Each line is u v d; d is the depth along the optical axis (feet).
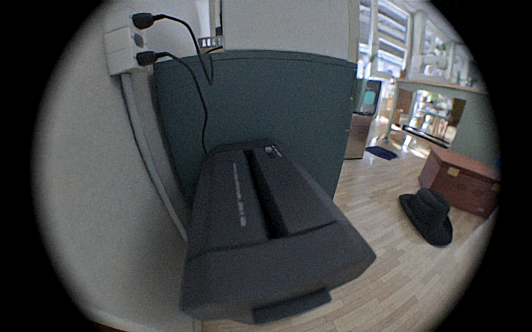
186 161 1.255
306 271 0.349
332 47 1.079
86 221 0.346
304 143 1.443
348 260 0.361
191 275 0.368
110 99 0.517
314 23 0.948
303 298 0.386
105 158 0.496
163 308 0.613
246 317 0.565
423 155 3.845
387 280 1.142
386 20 9.929
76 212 0.311
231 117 1.171
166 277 0.782
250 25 0.886
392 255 1.380
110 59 0.451
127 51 0.464
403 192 2.364
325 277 0.337
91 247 0.337
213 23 5.115
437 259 1.147
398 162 3.439
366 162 3.474
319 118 1.347
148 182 0.865
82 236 0.312
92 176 0.412
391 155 3.779
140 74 0.769
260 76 1.061
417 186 2.473
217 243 0.434
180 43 1.567
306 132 1.390
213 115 1.129
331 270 0.344
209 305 0.282
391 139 5.177
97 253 0.355
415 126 8.144
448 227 1.435
